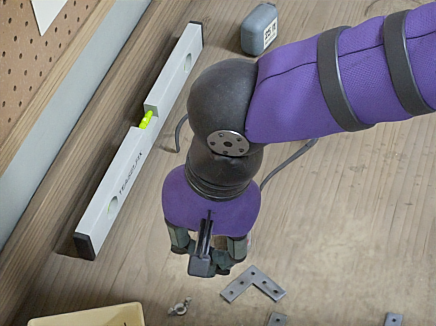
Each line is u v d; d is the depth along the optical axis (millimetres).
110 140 1145
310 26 1302
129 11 1155
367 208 1050
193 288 983
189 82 1227
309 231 1031
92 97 1089
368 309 949
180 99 1203
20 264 944
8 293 927
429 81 481
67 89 1014
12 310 947
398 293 961
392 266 988
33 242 967
